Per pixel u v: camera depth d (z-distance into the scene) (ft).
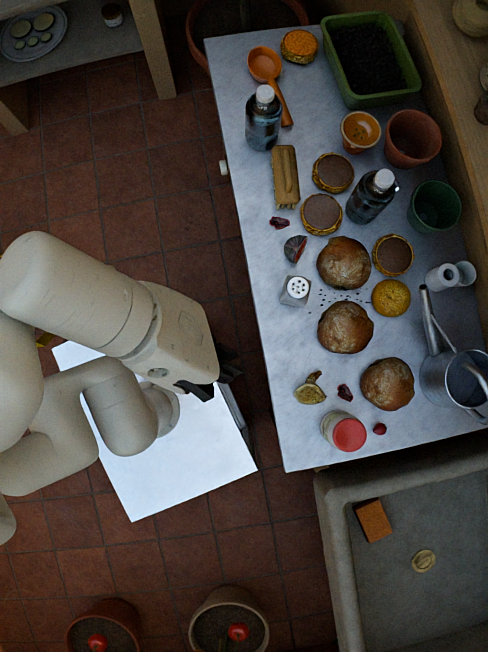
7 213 6.240
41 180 6.261
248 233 3.386
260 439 6.064
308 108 3.435
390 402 3.152
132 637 5.130
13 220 6.234
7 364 1.325
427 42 2.270
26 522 6.018
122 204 6.237
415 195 3.183
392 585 3.771
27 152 6.286
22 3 3.688
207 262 6.183
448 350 3.114
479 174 2.201
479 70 2.233
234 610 5.247
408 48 3.407
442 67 2.234
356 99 3.203
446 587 3.763
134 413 2.837
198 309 1.957
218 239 6.198
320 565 5.973
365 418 3.314
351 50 3.270
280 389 3.329
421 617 3.750
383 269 3.278
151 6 4.343
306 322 3.351
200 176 6.244
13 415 1.375
